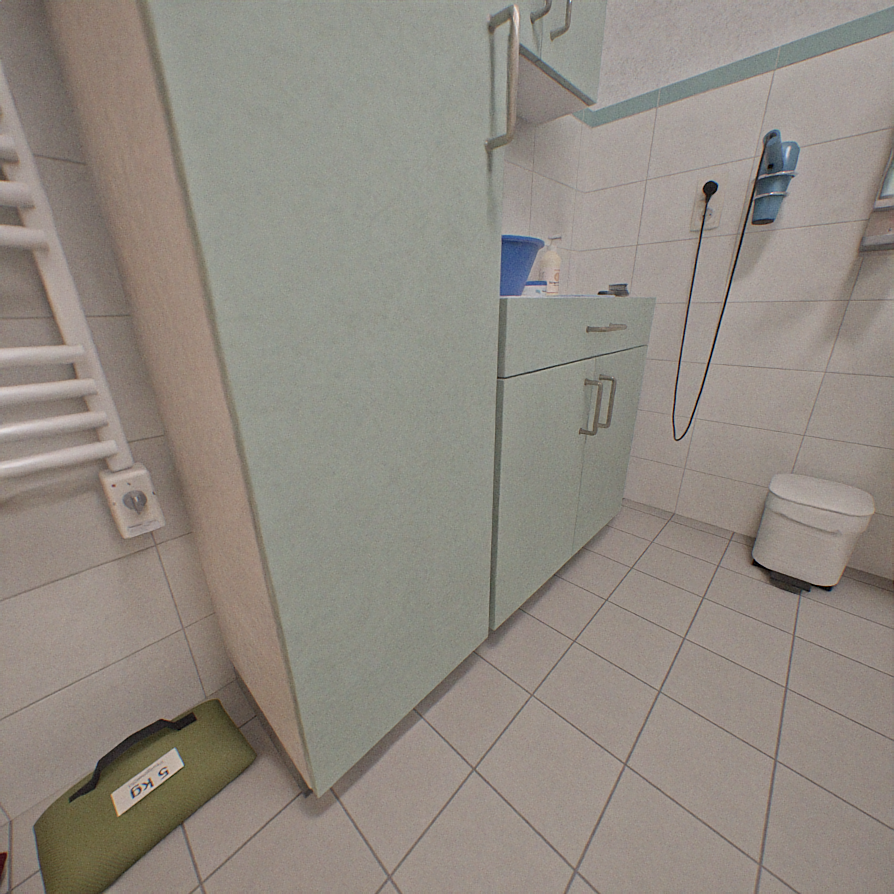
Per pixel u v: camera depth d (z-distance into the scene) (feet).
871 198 3.330
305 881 1.911
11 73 1.578
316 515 1.585
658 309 4.649
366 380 1.605
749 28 3.572
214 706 2.573
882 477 3.728
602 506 4.182
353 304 1.481
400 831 2.086
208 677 2.794
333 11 1.197
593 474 3.758
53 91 1.666
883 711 2.649
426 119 1.519
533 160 4.017
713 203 4.027
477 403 2.179
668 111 4.102
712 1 3.688
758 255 3.915
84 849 1.863
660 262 4.509
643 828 2.081
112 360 2.009
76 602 2.139
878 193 3.132
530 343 2.423
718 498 4.743
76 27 1.333
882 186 3.266
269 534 1.455
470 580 2.576
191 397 1.595
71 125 1.724
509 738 2.521
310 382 1.429
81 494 2.046
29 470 1.649
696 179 4.091
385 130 1.409
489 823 2.111
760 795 2.212
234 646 2.536
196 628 2.649
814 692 2.783
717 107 3.837
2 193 1.427
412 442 1.883
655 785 2.265
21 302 1.740
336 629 1.813
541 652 3.137
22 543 1.928
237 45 1.050
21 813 2.188
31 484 1.901
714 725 2.578
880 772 2.310
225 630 2.620
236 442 1.357
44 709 2.150
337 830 2.094
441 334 1.852
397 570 2.025
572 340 2.809
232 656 2.714
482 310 2.024
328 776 2.017
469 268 1.883
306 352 1.391
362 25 1.267
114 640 2.314
